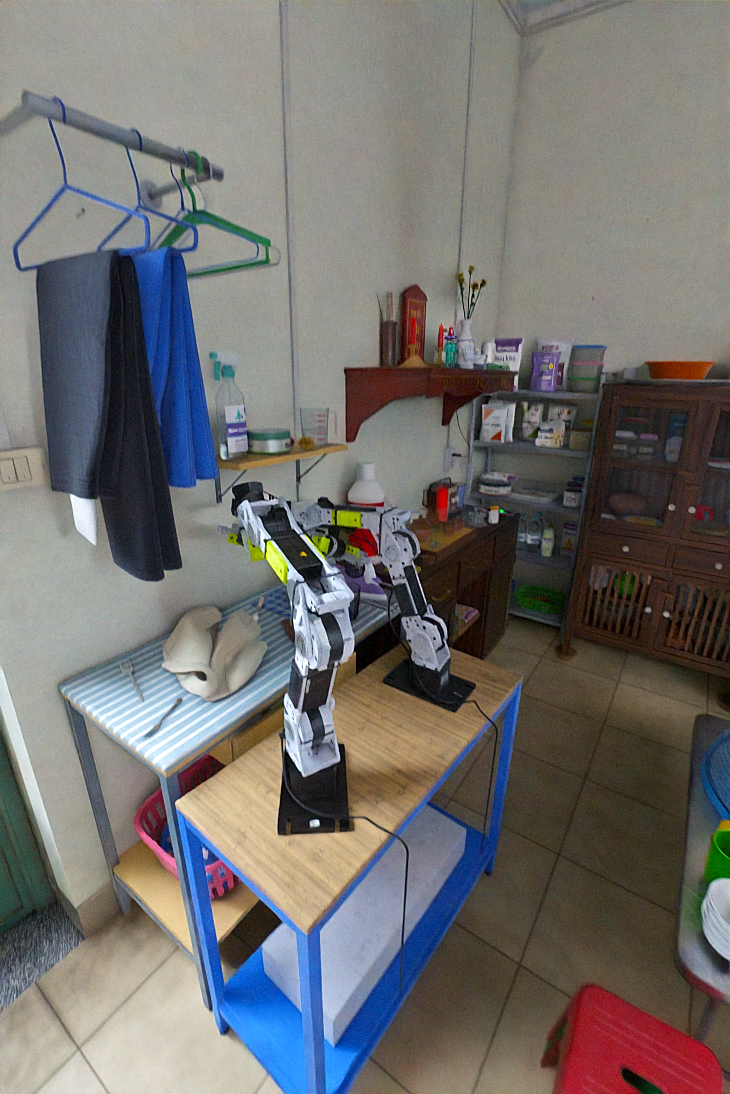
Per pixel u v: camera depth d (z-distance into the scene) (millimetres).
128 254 744
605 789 1859
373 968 1090
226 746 1075
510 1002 1212
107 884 1372
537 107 2459
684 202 2232
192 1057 1103
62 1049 1109
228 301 1325
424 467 2469
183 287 880
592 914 1418
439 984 1250
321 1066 839
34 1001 1197
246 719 1064
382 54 1614
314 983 746
